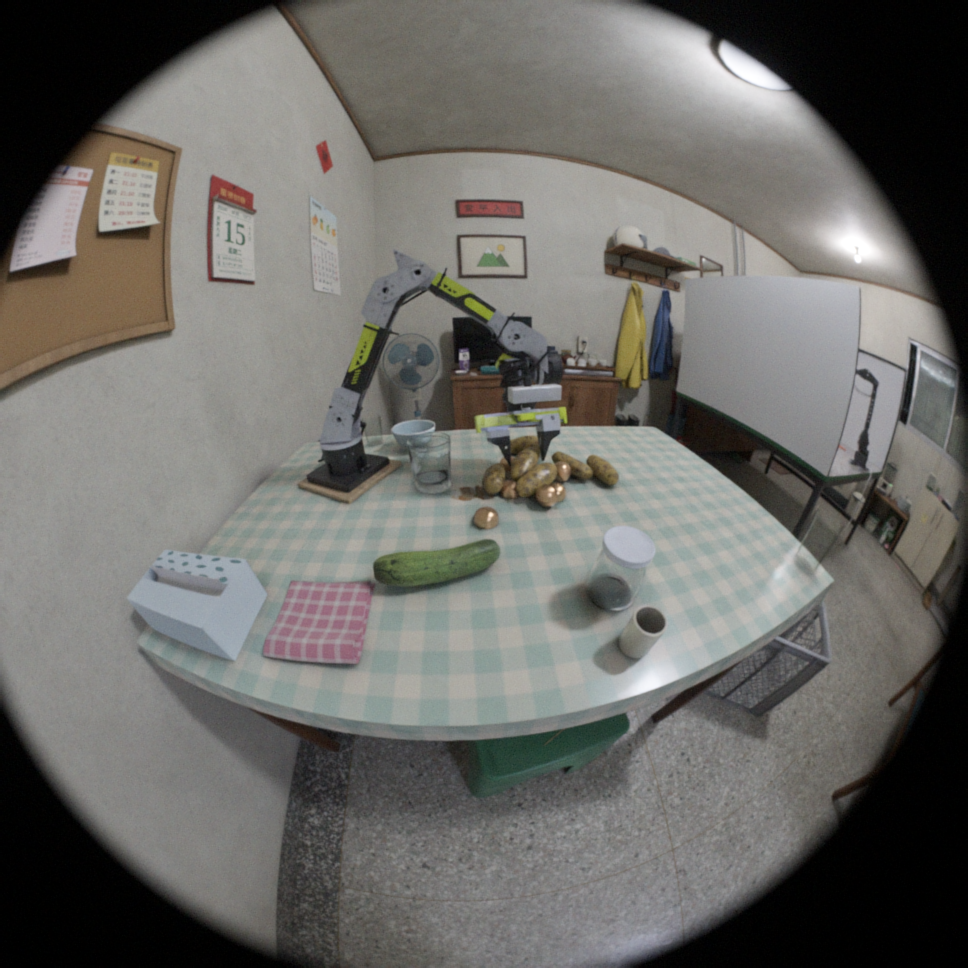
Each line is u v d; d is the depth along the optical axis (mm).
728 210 1069
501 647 275
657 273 1663
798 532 720
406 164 1261
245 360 567
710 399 1337
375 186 1347
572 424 1936
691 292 1260
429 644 282
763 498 1606
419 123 855
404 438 693
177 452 374
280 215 545
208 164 195
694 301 1261
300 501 548
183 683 280
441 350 2047
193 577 256
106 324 159
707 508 447
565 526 446
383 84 447
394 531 458
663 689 209
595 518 458
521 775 325
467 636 290
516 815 441
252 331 575
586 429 836
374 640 285
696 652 221
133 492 267
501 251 1663
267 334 645
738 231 1244
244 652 248
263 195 430
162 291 255
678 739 526
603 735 350
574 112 649
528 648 271
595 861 248
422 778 562
